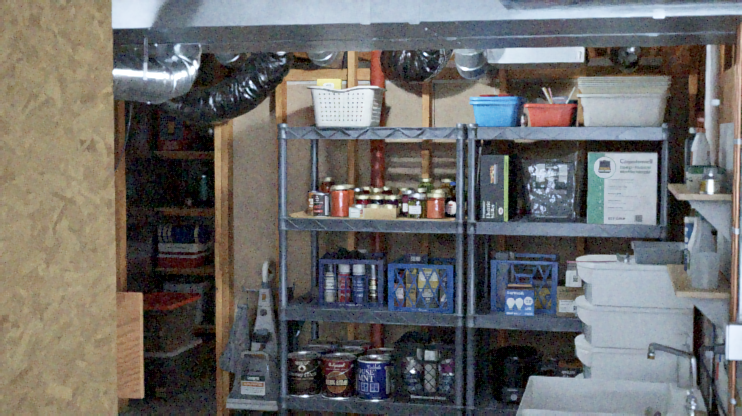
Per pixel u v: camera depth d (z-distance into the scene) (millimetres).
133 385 1849
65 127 1643
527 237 5763
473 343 5054
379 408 5180
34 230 1561
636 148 5608
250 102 5628
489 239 5572
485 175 5017
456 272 5052
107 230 1783
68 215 1656
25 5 1528
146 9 3304
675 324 4089
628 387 4074
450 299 5089
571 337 5744
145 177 7690
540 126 4968
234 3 3239
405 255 5363
